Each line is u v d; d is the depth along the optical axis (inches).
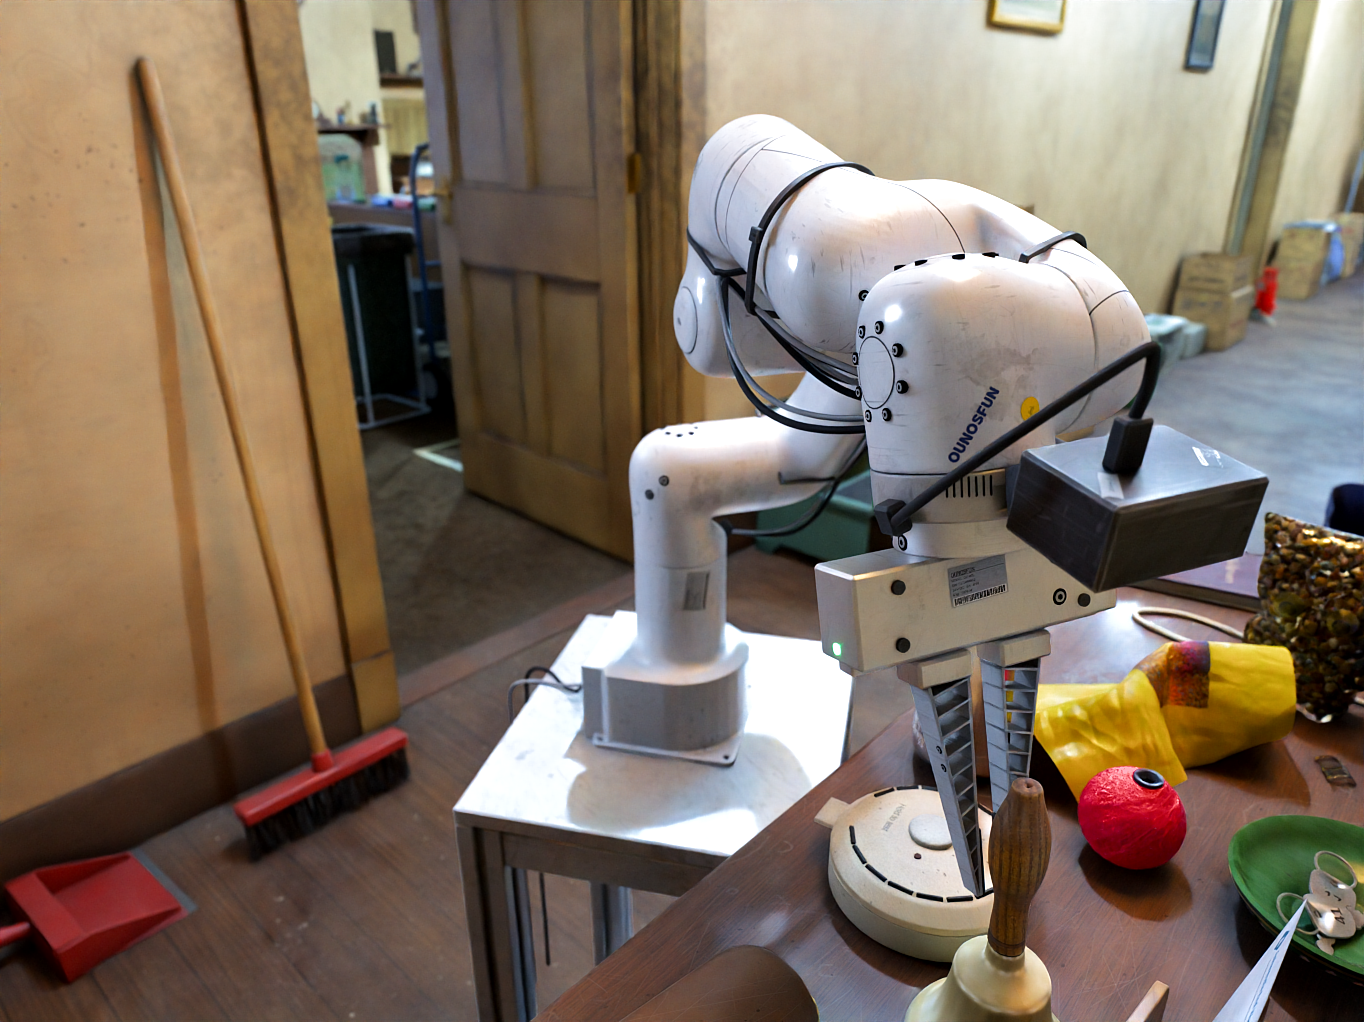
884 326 15.01
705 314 23.11
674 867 29.12
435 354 168.86
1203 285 206.58
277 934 59.53
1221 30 191.54
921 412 14.73
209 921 60.52
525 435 117.06
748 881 22.32
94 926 60.03
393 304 155.99
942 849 21.10
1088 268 15.57
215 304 62.13
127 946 58.58
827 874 22.52
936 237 17.42
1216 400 170.83
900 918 19.95
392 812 69.99
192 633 66.63
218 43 58.35
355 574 74.31
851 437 28.81
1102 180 166.10
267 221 63.22
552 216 101.12
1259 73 217.18
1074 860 22.91
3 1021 53.85
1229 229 230.08
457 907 61.51
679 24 84.71
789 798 30.69
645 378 100.38
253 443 66.38
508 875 31.28
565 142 97.13
